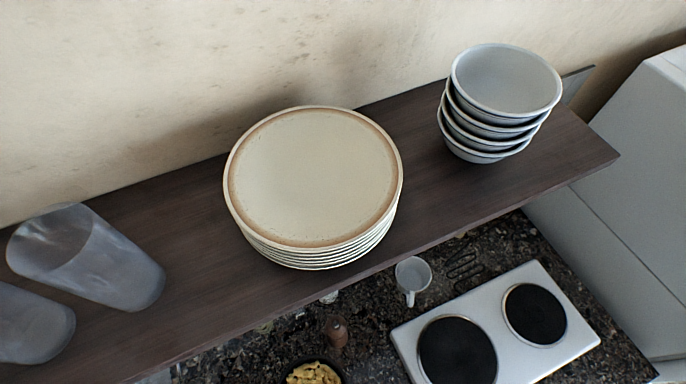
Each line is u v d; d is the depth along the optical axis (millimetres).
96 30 301
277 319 944
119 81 344
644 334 909
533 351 832
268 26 364
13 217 418
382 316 945
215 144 463
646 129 724
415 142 486
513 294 894
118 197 442
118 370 336
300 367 869
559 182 447
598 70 774
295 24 375
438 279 998
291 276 385
